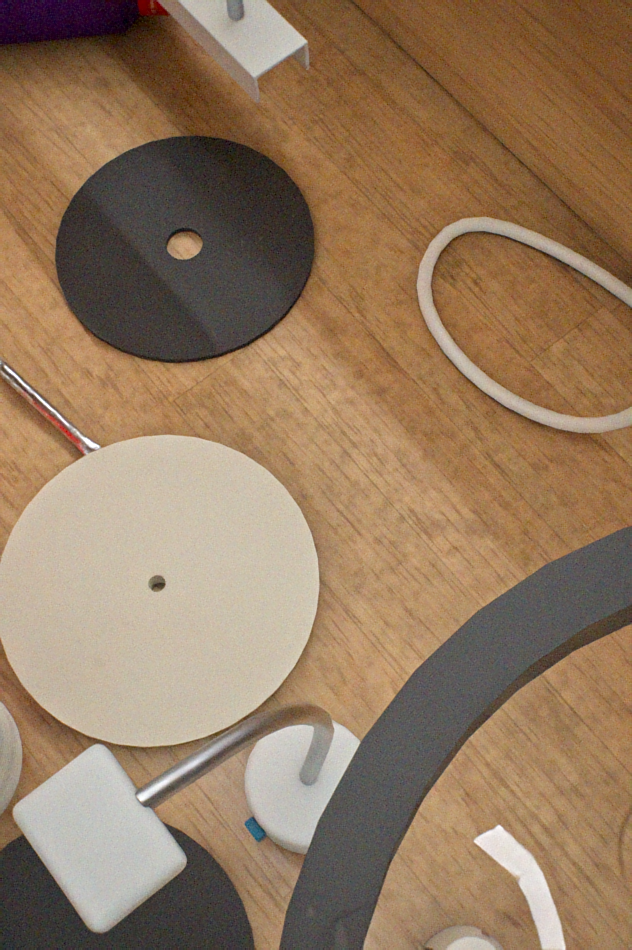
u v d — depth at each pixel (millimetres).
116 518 510
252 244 562
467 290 553
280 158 582
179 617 494
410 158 579
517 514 514
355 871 114
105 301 555
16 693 496
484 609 122
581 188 546
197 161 580
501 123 568
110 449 522
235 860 470
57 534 509
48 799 318
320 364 543
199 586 499
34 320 557
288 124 589
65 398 542
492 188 571
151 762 484
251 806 447
